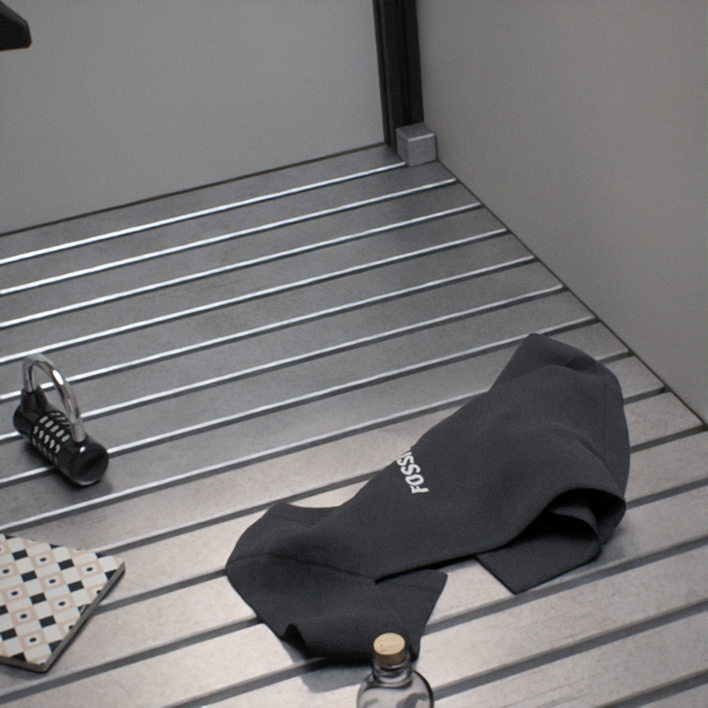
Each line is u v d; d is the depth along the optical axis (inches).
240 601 40.67
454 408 46.77
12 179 56.99
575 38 46.62
